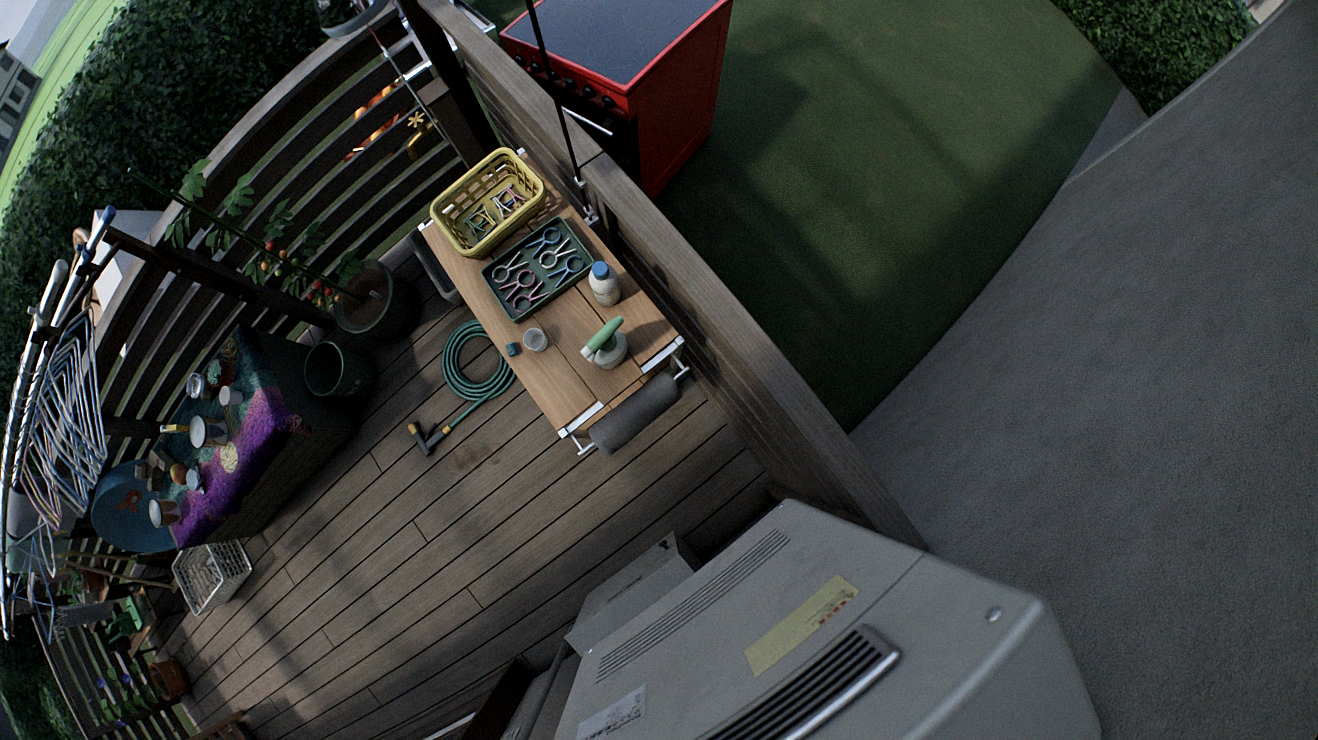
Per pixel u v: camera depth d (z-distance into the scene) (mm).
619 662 609
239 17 1531
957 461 912
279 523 1720
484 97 1396
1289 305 188
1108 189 1248
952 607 263
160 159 1738
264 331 1612
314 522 1727
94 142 1122
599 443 969
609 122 1300
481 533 1734
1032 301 1245
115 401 1007
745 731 284
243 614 1624
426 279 1910
